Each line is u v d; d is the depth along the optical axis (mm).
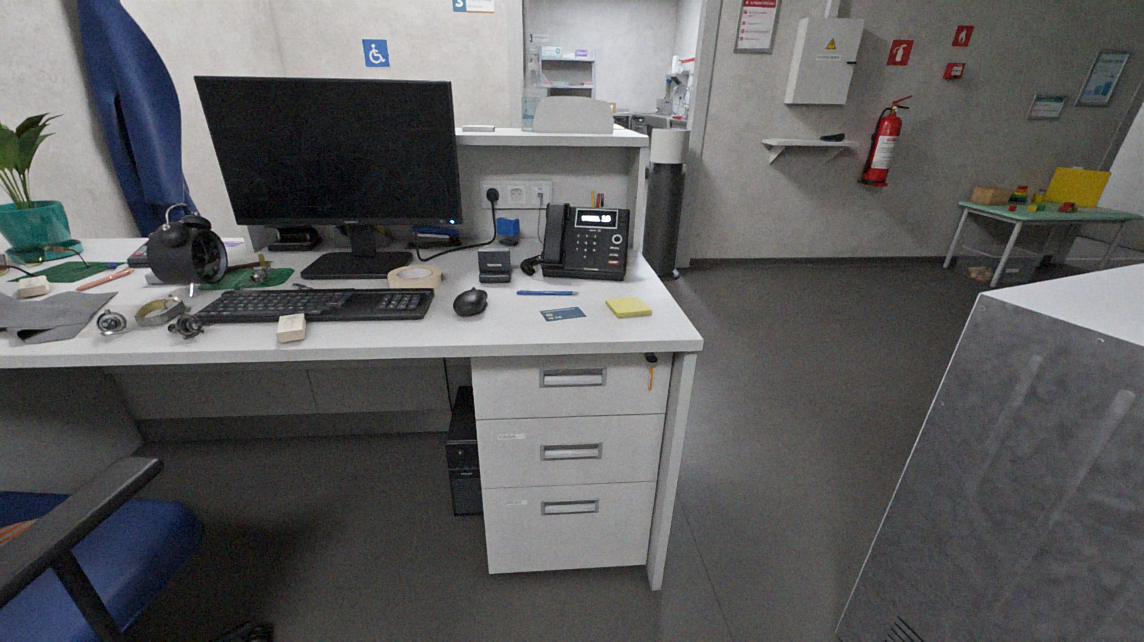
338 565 1305
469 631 1150
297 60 2860
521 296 1081
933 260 3777
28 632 660
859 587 1067
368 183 1145
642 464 1134
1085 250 4226
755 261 3662
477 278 1182
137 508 859
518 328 933
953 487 846
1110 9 3081
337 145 1103
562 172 1442
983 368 775
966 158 3439
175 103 1721
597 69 7972
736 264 3661
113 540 795
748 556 1350
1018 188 3439
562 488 1148
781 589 1261
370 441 1770
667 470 1076
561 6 7543
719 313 2869
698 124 3184
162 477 1590
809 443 1798
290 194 1142
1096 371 649
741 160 3322
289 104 1059
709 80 3072
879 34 3041
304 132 1086
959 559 855
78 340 862
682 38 7482
